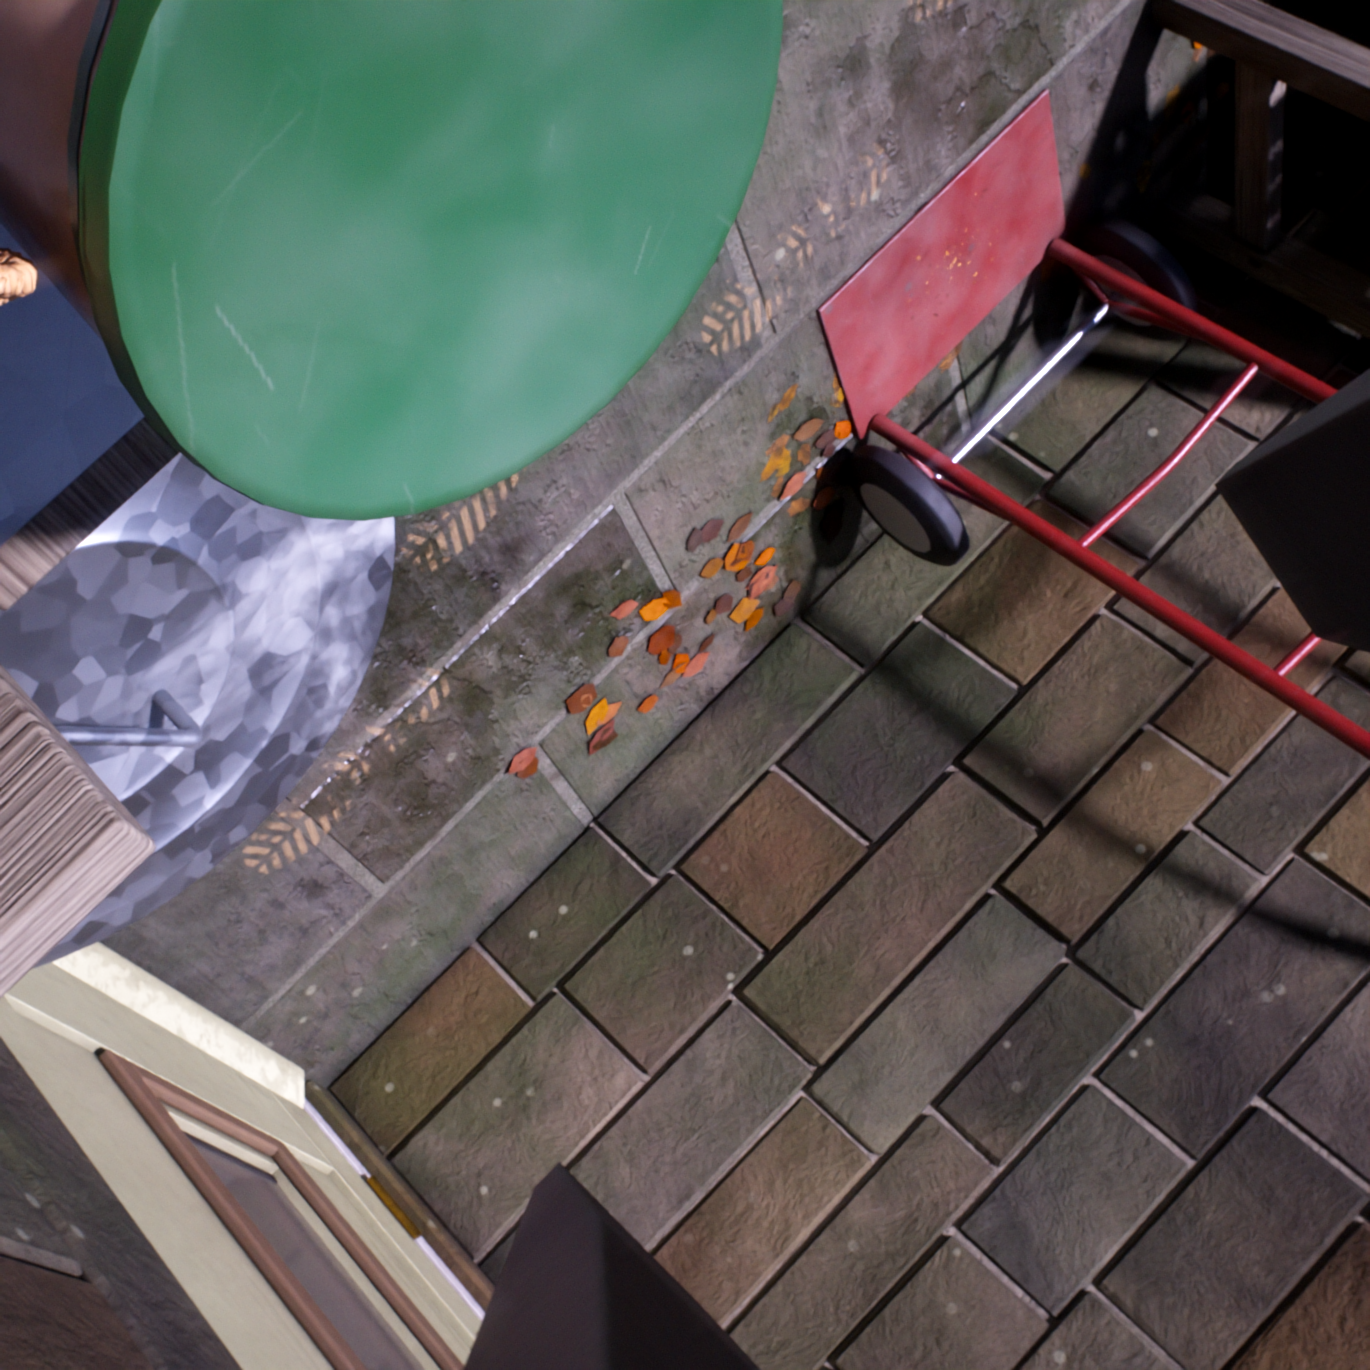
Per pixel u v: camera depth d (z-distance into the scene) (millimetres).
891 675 2462
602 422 2002
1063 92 2254
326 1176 2114
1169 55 2375
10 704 437
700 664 2440
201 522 949
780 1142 2210
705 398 2107
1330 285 2447
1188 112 2488
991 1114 2153
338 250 320
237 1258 1519
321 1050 2350
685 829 2436
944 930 2272
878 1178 2155
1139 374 2575
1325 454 77
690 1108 2258
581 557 2120
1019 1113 2144
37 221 318
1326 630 88
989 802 2334
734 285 2023
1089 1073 2150
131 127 277
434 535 1917
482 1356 59
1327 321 2530
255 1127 1961
